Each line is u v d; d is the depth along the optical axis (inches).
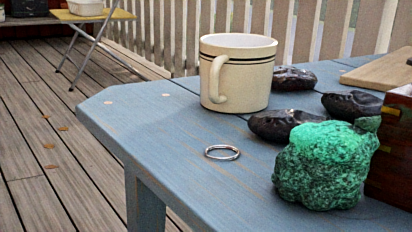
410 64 28.55
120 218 57.50
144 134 18.81
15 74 113.17
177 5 101.14
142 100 22.67
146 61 128.42
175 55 107.11
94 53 135.31
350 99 20.32
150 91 24.01
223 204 14.05
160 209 25.26
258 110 21.47
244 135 19.01
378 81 25.18
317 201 13.37
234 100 20.80
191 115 20.96
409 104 12.82
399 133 13.29
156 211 25.19
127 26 130.91
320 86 25.69
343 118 20.80
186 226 55.88
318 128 13.10
